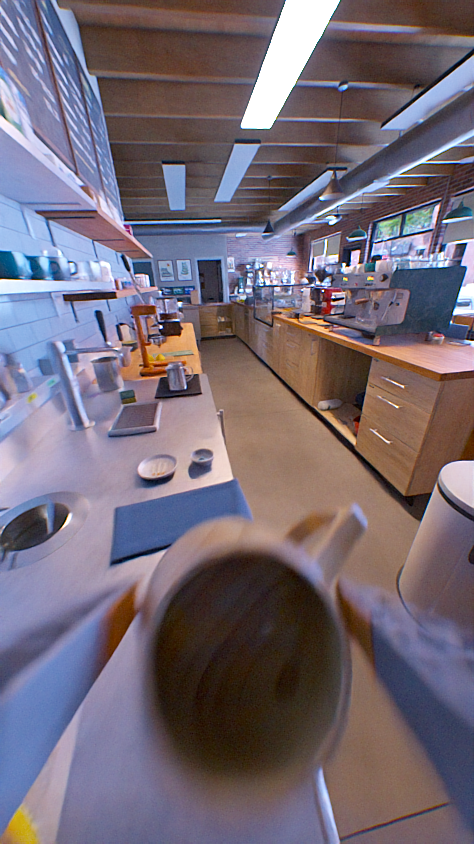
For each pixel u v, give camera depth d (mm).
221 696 135
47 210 1140
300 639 141
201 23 2160
